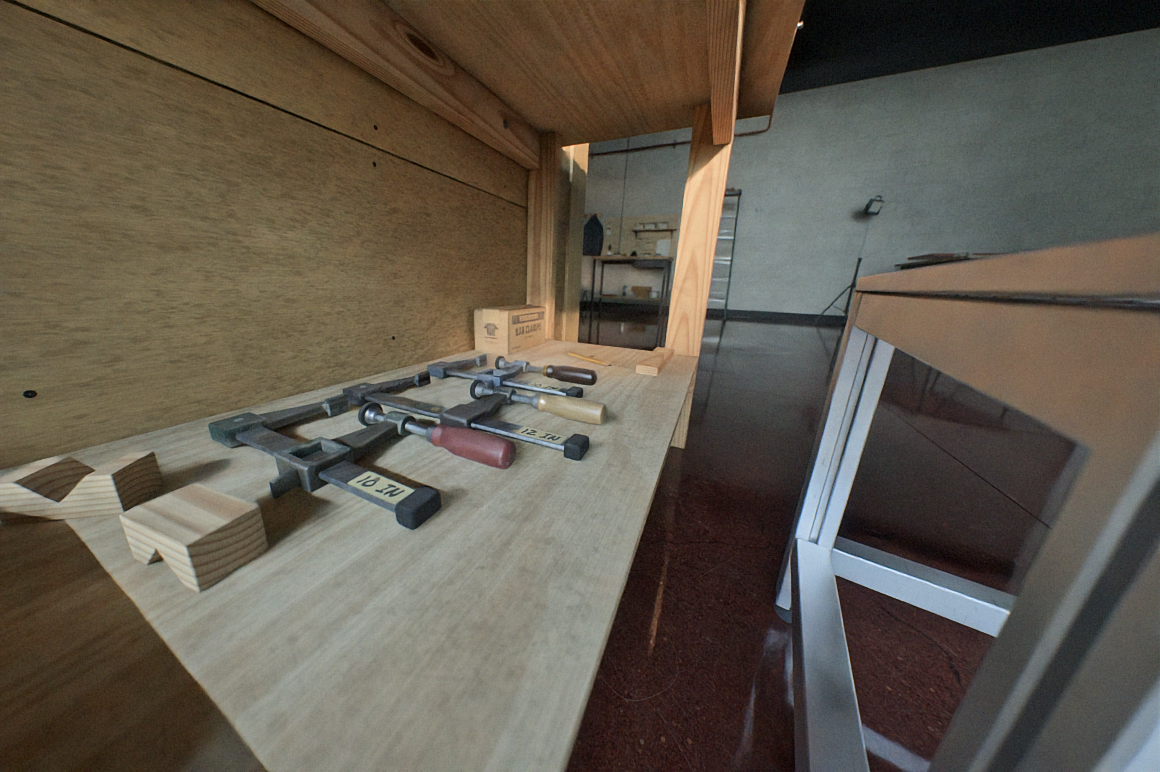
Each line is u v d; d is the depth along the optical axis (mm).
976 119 4050
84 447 354
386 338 661
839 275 4933
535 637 179
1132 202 3692
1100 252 92
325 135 513
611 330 3390
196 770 127
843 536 651
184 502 222
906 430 1162
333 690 153
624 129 922
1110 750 67
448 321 807
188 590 199
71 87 316
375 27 512
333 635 177
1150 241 80
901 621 486
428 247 721
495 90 752
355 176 562
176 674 157
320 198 520
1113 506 76
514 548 238
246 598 195
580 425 446
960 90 4057
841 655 305
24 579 202
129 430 380
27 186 304
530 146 929
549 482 317
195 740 136
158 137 368
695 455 943
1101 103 3644
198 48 384
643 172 5797
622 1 504
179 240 393
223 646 170
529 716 146
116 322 361
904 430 1161
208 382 434
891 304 263
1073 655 82
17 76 292
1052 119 3807
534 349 930
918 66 4163
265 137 449
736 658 431
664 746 346
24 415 320
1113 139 3659
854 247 4793
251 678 157
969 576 568
